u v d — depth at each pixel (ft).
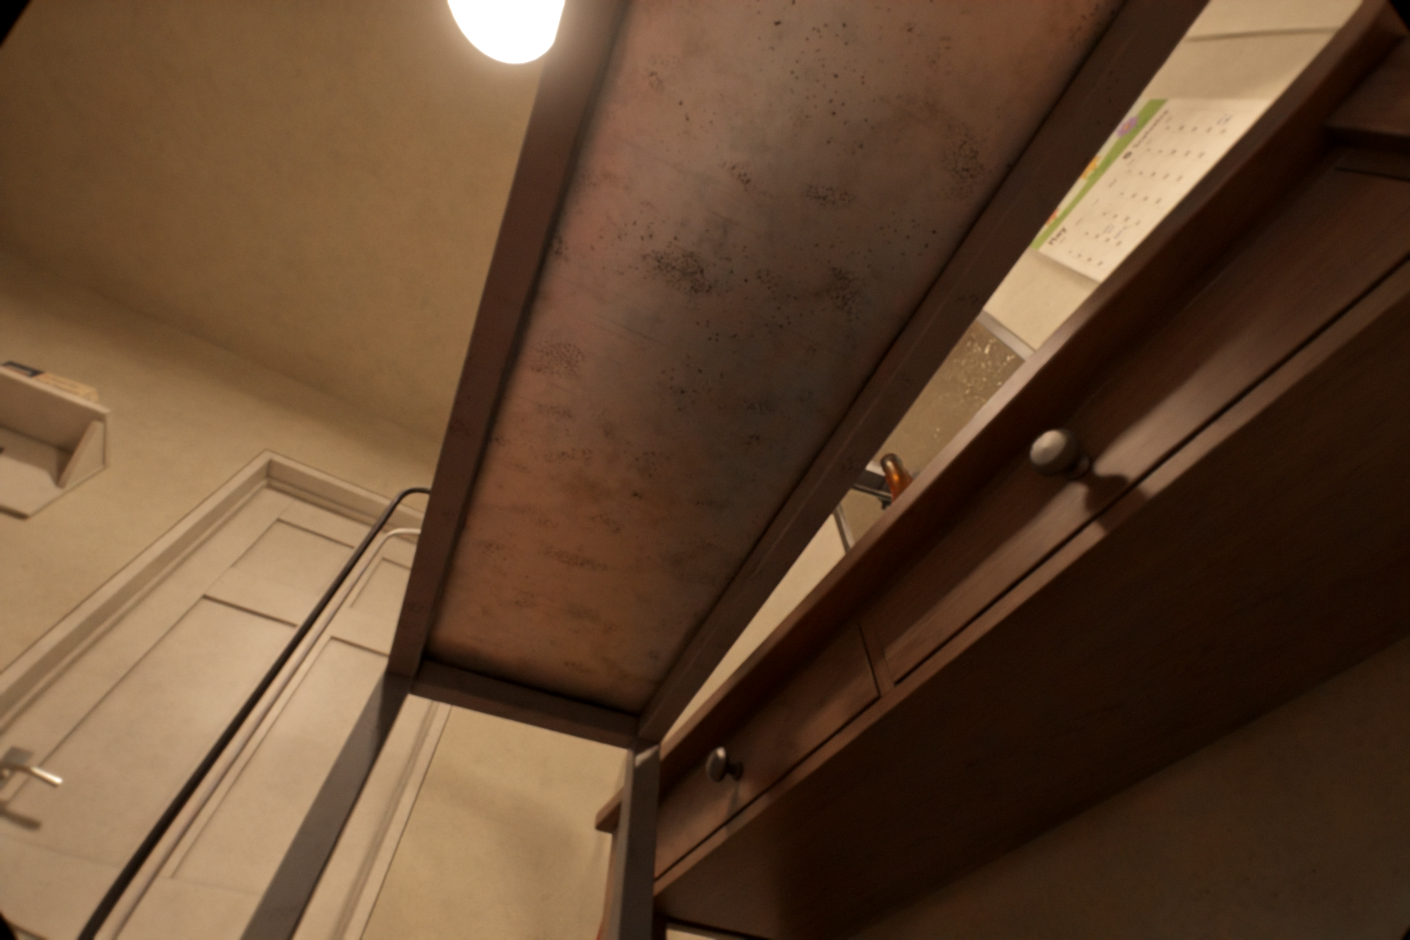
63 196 6.023
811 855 1.986
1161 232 1.240
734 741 2.112
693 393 1.405
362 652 5.614
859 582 1.760
